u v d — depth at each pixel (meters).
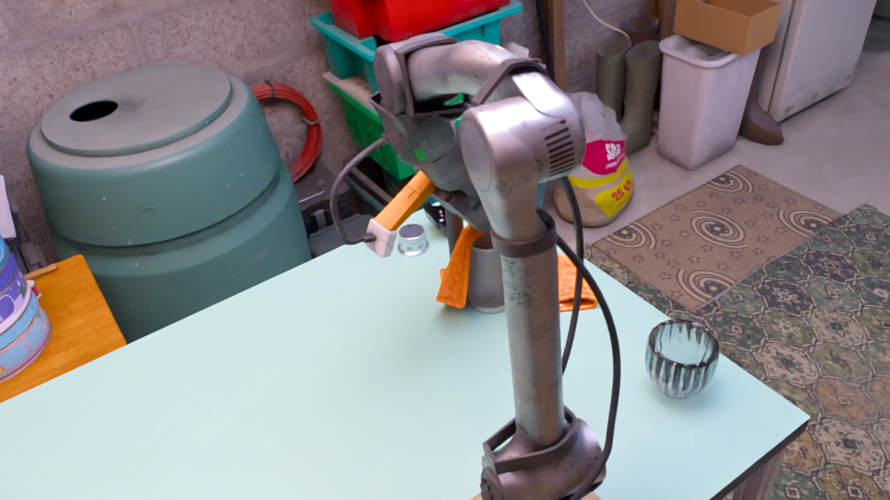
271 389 0.972
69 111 1.606
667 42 2.556
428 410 0.926
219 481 0.866
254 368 1.004
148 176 1.462
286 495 0.845
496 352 0.994
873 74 3.174
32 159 1.519
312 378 0.982
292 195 1.791
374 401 0.944
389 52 0.681
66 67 1.785
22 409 0.977
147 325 1.654
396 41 1.802
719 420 0.881
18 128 1.791
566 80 2.832
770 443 0.851
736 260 2.286
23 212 1.897
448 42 0.687
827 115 2.936
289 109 2.198
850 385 1.878
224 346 1.042
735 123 2.691
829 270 2.219
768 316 2.089
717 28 2.442
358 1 1.776
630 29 2.881
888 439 1.746
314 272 1.156
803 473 1.693
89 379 1.011
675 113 2.621
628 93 2.710
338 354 1.013
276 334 1.053
